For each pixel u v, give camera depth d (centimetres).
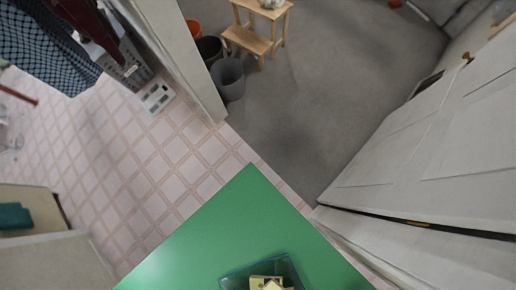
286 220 64.4
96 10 46.2
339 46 175.7
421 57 177.7
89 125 155.6
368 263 75.6
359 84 166.6
